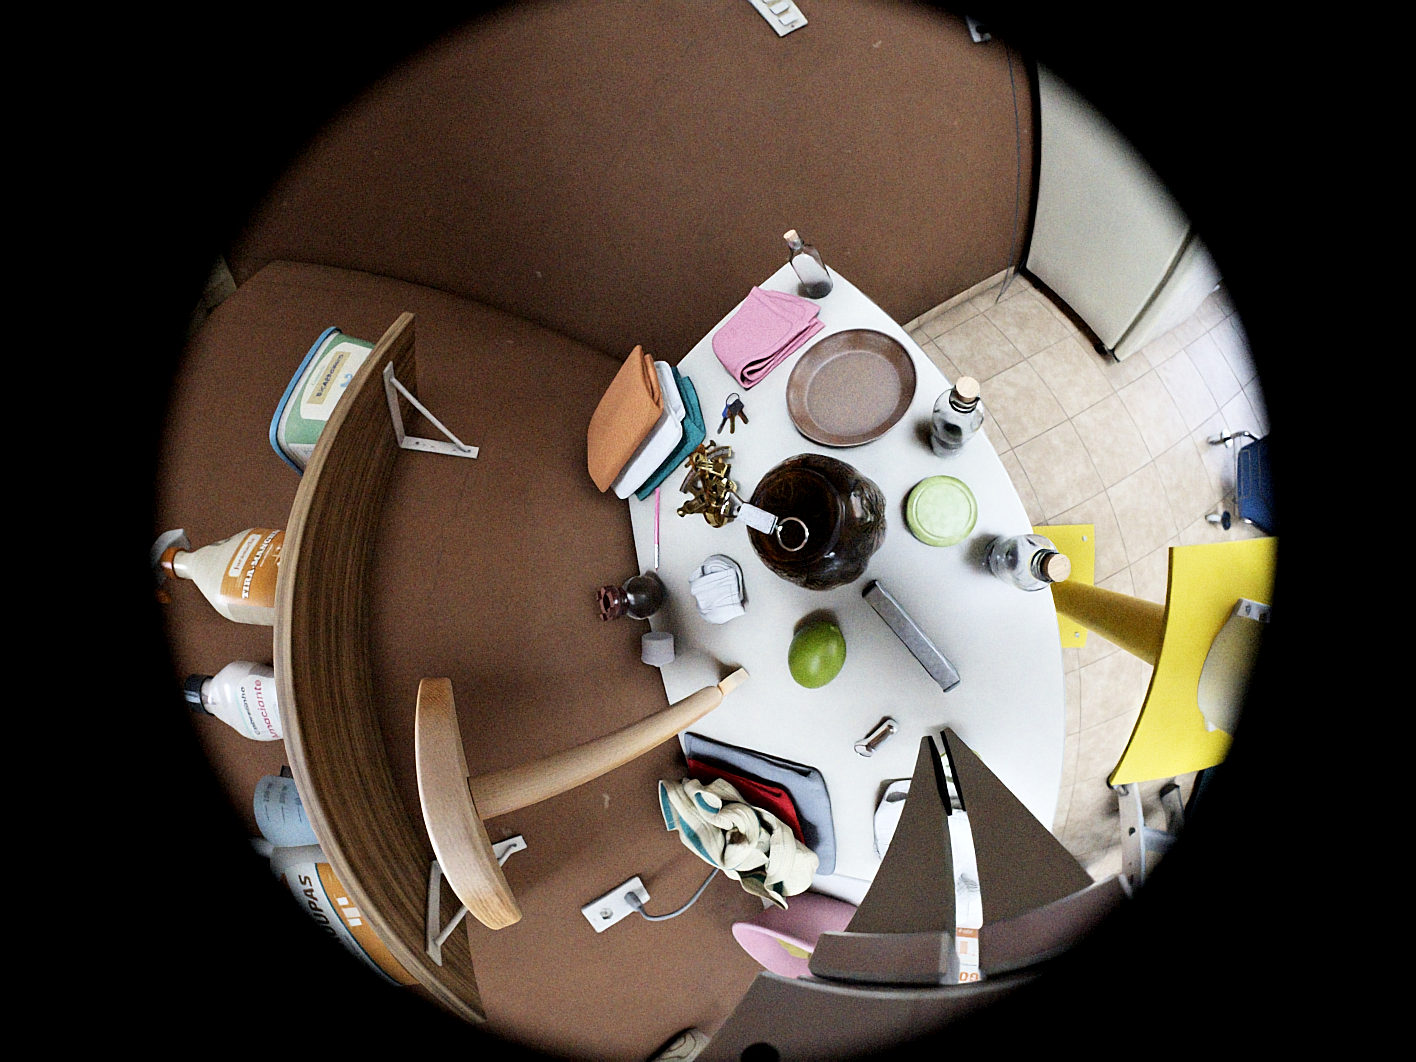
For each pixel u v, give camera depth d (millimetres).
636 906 135
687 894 203
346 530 115
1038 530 484
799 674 201
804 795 203
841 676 226
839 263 527
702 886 180
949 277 512
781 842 153
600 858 186
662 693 427
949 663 153
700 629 371
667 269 502
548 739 257
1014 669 114
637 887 173
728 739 315
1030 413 493
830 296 251
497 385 396
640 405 317
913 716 168
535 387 469
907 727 168
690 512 336
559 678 315
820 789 195
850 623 228
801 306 263
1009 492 136
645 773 323
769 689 282
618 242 399
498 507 343
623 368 373
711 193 326
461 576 267
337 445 88
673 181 287
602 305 550
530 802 84
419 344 264
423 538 237
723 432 367
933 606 176
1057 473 435
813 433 255
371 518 167
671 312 635
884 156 191
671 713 208
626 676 395
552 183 216
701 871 252
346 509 114
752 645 306
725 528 352
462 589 262
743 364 295
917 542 192
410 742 124
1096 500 320
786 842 153
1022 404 512
